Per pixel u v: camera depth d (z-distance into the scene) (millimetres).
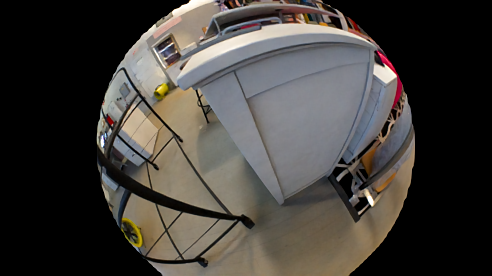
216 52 93
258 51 88
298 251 512
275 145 231
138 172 1352
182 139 1329
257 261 529
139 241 572
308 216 622
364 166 621
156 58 2267
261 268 493
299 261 469
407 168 406
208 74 89
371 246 293
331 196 642
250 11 404
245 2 1698
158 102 3047
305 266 434
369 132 450
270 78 127
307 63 125
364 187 485
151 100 3153
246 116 152
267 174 295
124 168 1672
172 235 718
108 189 1799
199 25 2138
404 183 374
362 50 117
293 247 536
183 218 801
